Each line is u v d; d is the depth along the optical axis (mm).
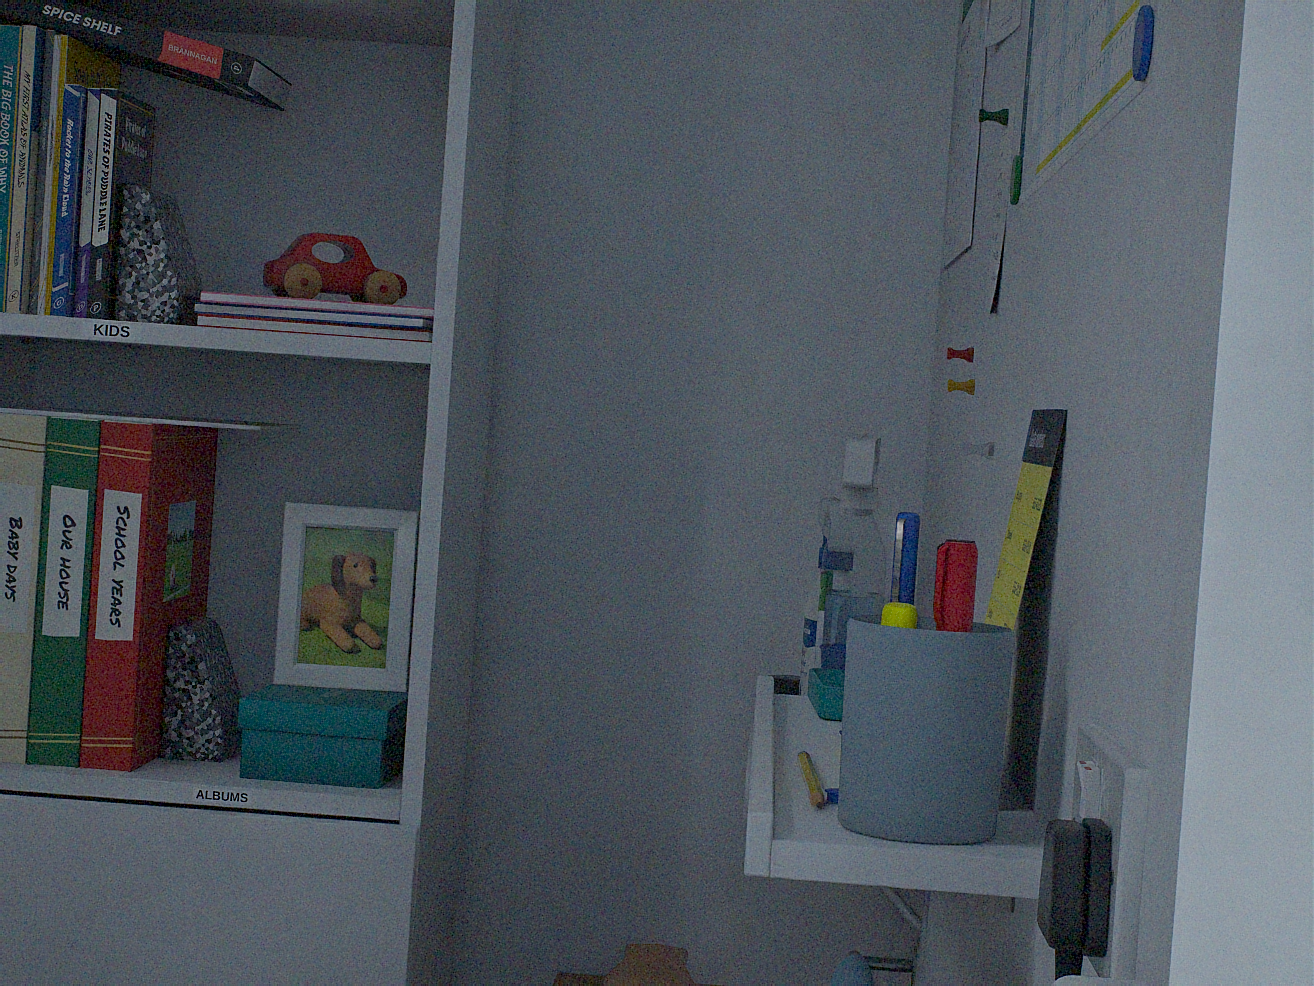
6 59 2116
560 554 2394
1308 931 844
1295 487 840
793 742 1482
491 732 2402
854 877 1136
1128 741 976
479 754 2403
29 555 2126
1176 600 887
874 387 2375
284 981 2076
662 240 2380
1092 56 1258
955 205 2171
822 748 1464
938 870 1135
